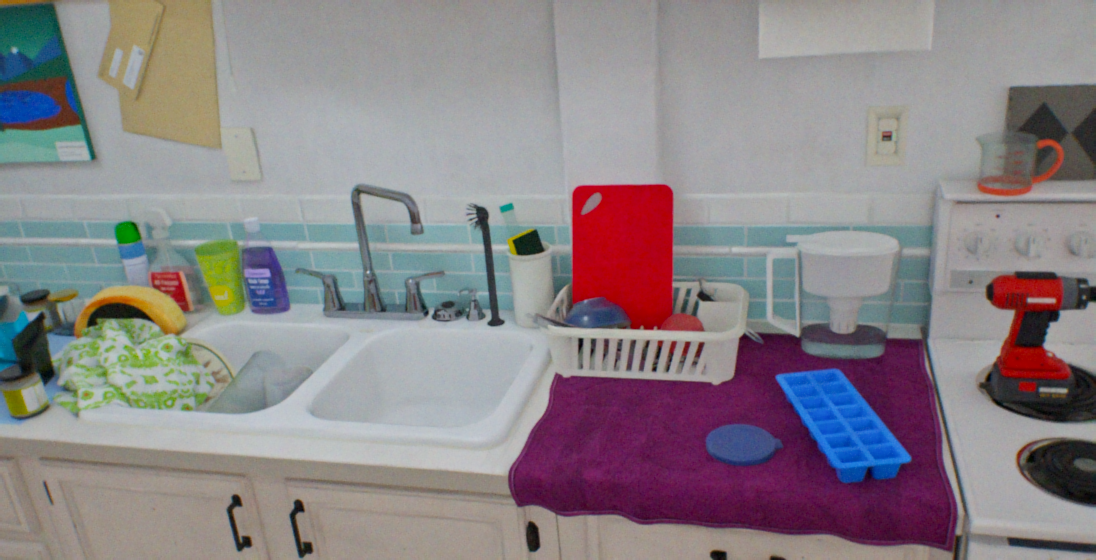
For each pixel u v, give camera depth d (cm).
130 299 208.2
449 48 190.0
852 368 172.9
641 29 173.8
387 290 216.9
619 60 177.2
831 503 136.5
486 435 158.5
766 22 155.6
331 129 204.4
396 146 202.0
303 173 210.7
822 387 160.1
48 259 238.9
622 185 186.1
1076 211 166.1
